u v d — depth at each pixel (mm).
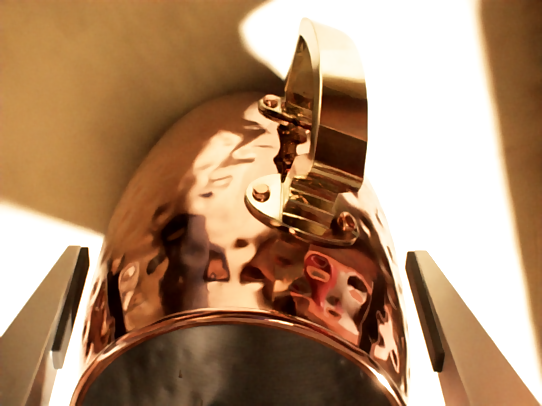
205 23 218
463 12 213
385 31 217
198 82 230
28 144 247
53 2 217
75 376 315
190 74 228
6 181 256
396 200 253
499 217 255
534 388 305
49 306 158
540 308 279
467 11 213
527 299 277
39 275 282
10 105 238
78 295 168
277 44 221
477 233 260
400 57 222
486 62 222
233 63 225
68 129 242
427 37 218
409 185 249
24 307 158
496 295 276
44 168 252
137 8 217
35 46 226
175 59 226
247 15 216
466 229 259
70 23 221
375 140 239
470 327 156
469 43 218
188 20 218
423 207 254
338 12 214
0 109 239
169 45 223
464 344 151
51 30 222
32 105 238
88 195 258
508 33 216
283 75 227
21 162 251
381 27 216
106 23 220
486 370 145
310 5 213
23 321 154
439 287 167
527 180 246
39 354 146
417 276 172
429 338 158
